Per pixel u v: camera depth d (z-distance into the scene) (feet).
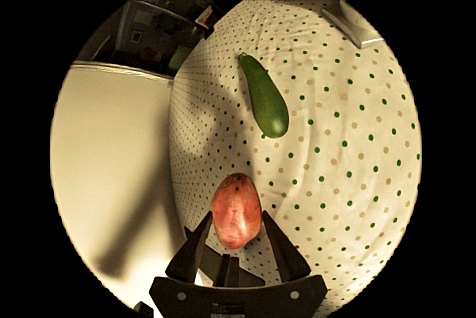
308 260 0.408
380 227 0.185
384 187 0.212
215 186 0.944
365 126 0.285
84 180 0.688
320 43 0.350
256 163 0.676
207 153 1.014
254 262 0.660
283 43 0.498
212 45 1.031
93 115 0.860
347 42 0.243
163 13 3.411
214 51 0.992
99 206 0.793
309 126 0.469
